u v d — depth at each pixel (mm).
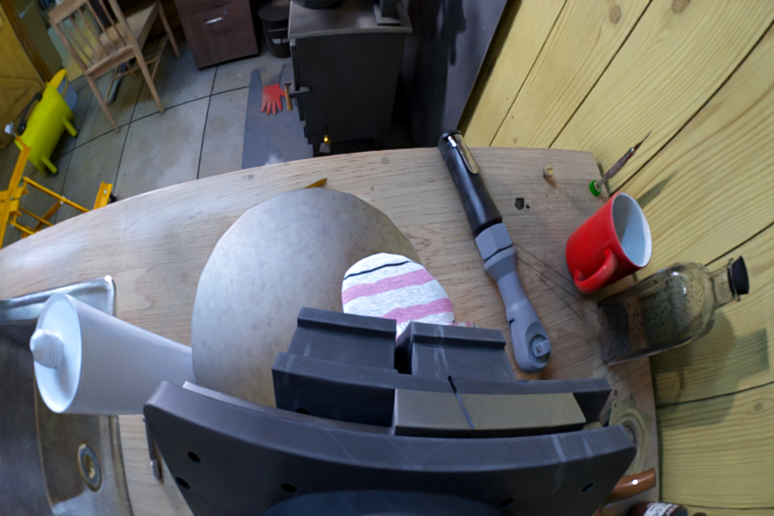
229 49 1418
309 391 58
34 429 272
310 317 75
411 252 236
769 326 142
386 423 60
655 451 298
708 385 235
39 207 1059
